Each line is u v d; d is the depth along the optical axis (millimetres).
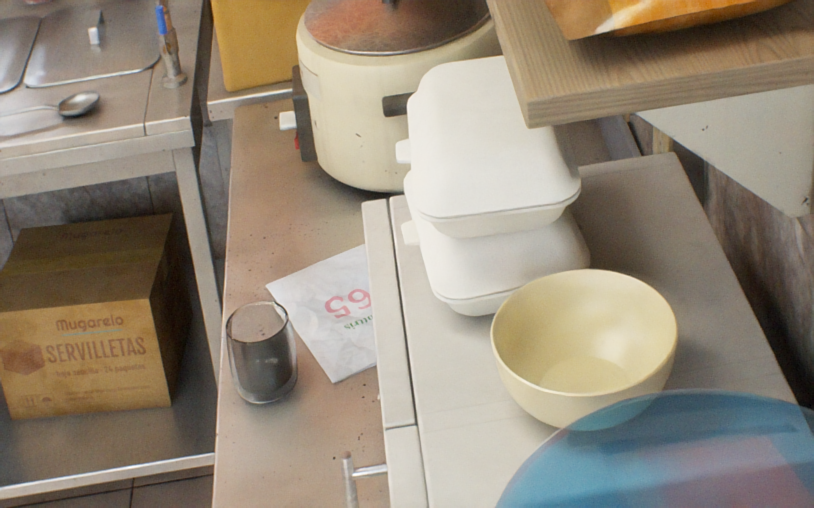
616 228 1336
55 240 2911
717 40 963
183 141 2336
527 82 946
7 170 2331
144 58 2504
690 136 1102
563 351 1175
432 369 1192
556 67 959
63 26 2666
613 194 1387
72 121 2353
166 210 3207
